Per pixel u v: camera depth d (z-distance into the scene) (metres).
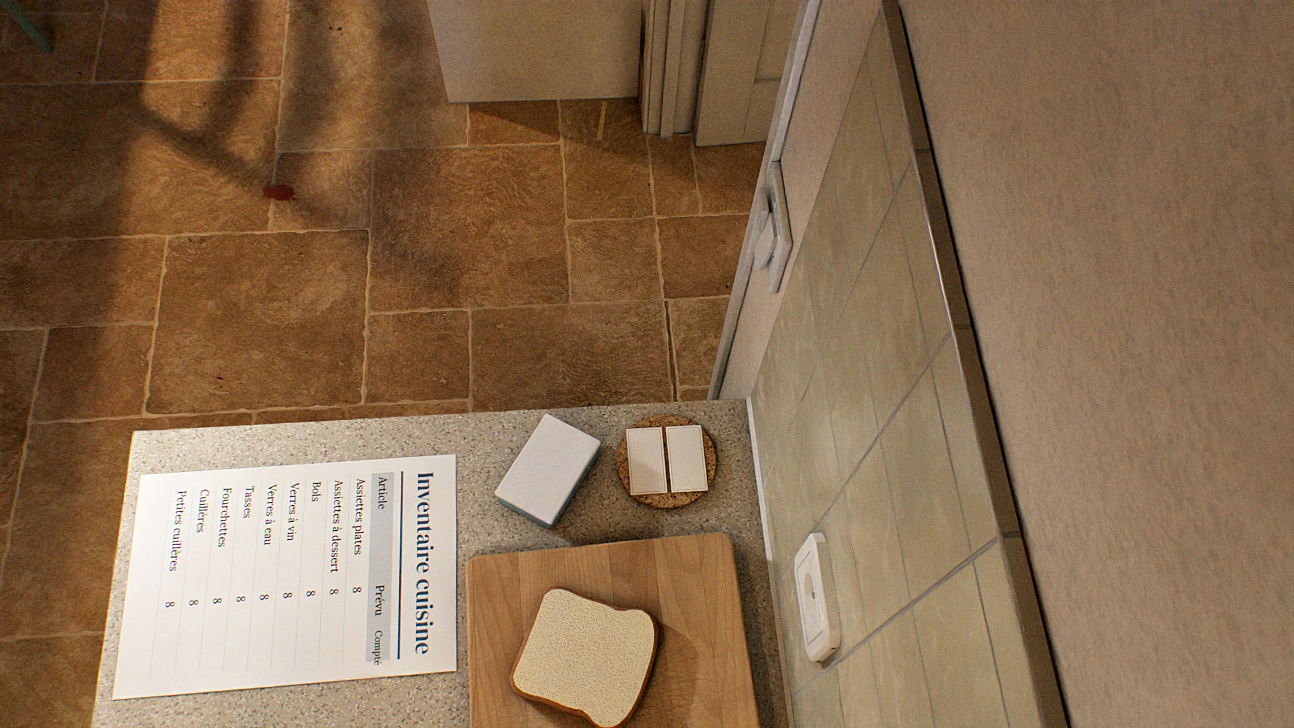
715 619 0.924
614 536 0.975
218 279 2.102
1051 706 0.401
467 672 0.917
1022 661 0.417
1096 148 0.357
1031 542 0.425
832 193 0.673
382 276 2.121
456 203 2.204
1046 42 0.389
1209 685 0.308
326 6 2.416
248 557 0.951
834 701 0.747
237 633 0.922
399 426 1.012
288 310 2.079
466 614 0.938
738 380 1.172
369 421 1.013
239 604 0.933
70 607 1.816
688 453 1.005
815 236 0.725
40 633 1.795
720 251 2.182
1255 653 0.286
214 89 2.302
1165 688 0.332
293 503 0.974
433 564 0.955
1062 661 0.403
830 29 0.697
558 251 2.165
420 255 2.146
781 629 0.939
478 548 0.964
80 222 2.144
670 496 0.987
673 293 2.134
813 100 0.753
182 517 0.964
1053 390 0.398
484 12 2.077
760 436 0.991
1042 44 0.393
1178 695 0.325
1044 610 0.417
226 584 0.940
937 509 0.505
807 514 0.800
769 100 2.169
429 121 2.291
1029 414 0.420
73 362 2.011
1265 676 0.283
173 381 2.004
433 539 0.965
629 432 1.012
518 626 0.914
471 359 2.052
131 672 0.904
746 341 1.102
